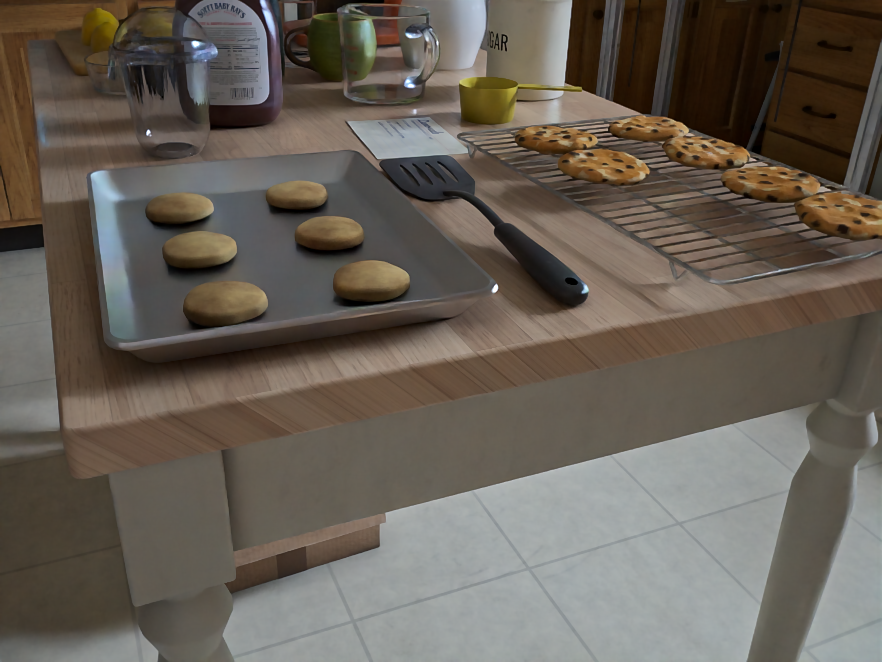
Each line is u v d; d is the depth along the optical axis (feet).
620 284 2.042
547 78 3.649
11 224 7.918
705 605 4.474
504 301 1.943
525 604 4.443
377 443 1.896
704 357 2.200
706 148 2.752
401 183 2.597
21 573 4.536
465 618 4.348
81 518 4.928
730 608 4.460
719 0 9.829
